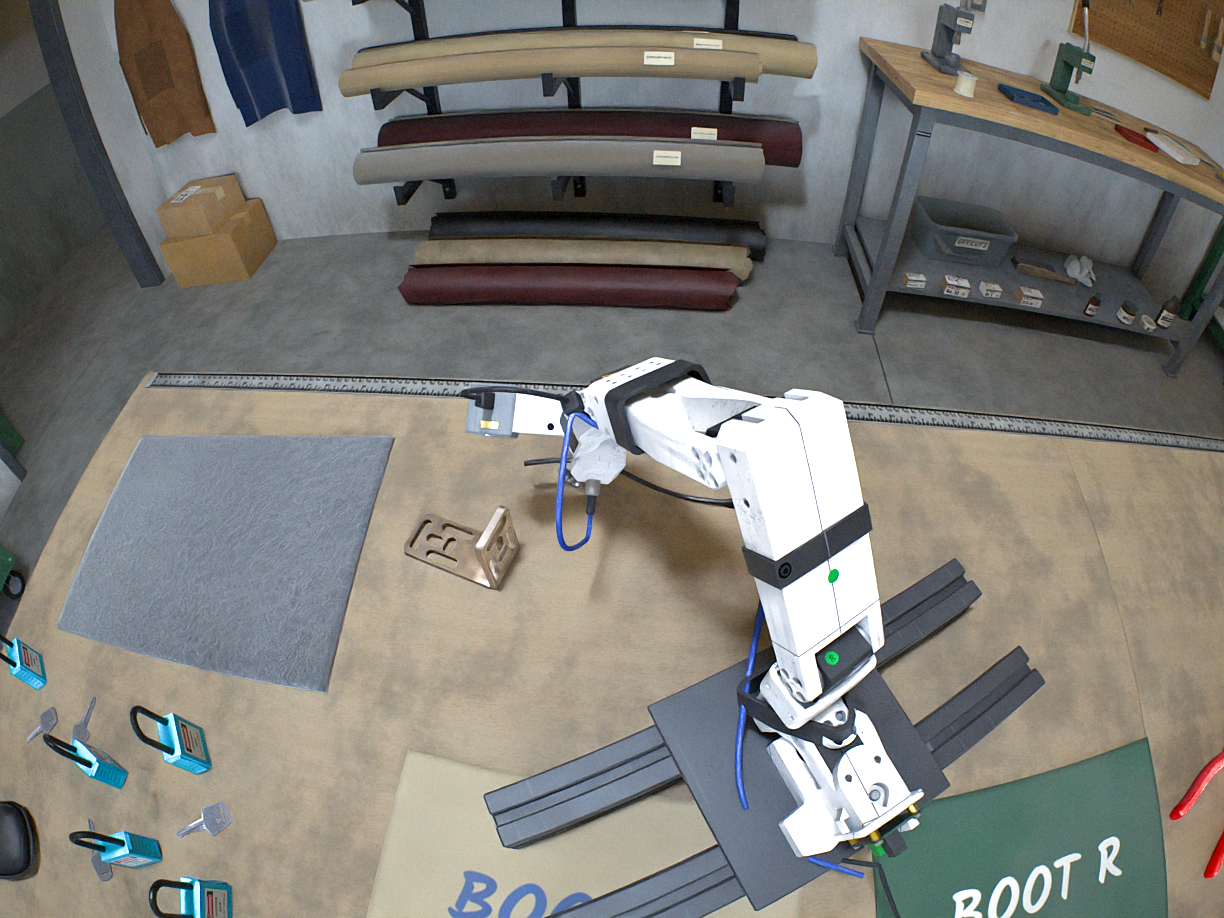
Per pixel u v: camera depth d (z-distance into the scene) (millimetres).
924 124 1387
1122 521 506
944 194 2091
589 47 1523
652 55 1493
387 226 2497
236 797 369
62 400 1935
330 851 351
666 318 2050
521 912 331
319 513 540
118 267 2627
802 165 2111
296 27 1728
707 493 553
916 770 342
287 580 493
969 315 2072
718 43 1536
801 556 241
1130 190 1831
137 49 1641
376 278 2279
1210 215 1755
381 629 471
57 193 2584
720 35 1554
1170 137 1419
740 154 1760
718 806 339
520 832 336
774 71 1585
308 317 2142
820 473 241
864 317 1944
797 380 1850
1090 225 2020
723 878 318
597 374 1882
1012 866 318
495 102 2028
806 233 2345
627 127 1873
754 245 2184
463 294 2061
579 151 1800
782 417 234
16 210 2261
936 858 334
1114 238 2031
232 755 391
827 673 261
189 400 654
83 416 1862
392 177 1888
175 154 2165
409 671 448
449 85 1976
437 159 1839
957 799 361
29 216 2387
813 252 2319
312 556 509
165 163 2198
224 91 1942
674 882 313
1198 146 1539
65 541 517
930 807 360
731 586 492
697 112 1897
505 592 494
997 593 471
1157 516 506
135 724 317
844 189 2161
